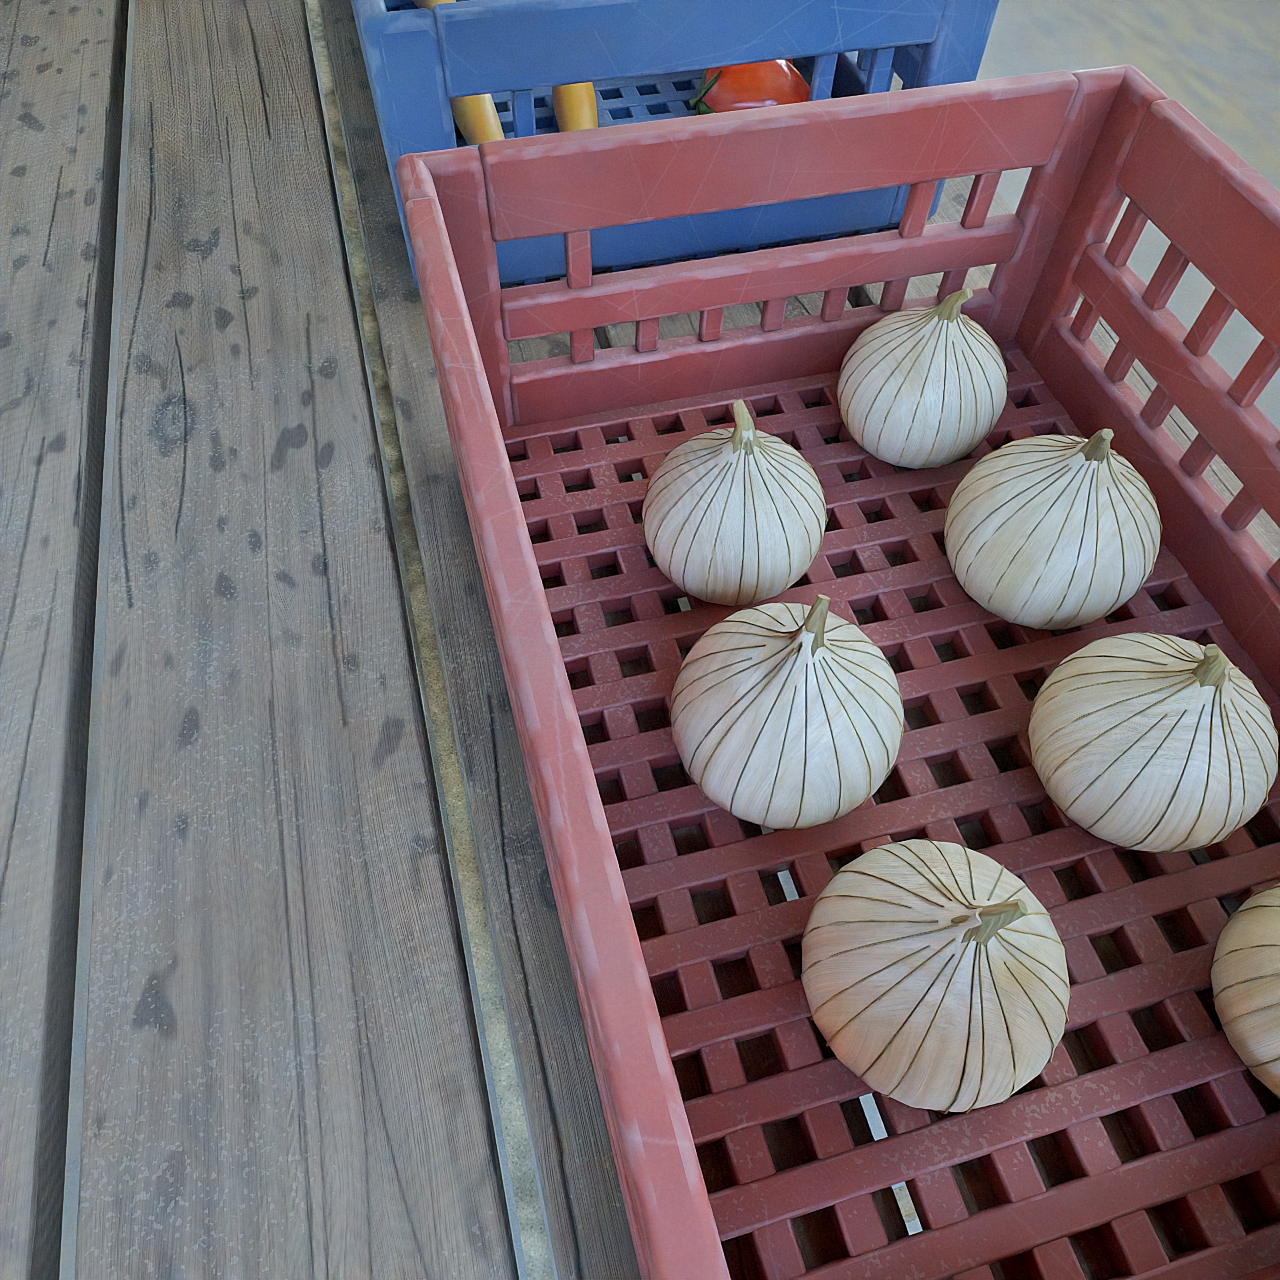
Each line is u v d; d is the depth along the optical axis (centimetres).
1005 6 132.3
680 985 30.4
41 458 44.2
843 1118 28.3
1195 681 28.3
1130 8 132.7
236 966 31.4
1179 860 32.9
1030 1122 28.2
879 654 30.8
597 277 39.7
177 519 42.2
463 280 37.2
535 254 49.7
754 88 53.3
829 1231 27.6
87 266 52.3
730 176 36.7
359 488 43.4
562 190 35.3
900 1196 51.8
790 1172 27.3
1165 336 38.5
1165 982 30.5
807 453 43.5
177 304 50.5
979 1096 24.6
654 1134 16.4
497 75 42.0
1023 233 43.0
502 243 48.7
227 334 49.2
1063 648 37.7
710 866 32.4
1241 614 37.7
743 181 37.0
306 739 36.2
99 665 69.4
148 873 33.2
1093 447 32.5
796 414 44.9
